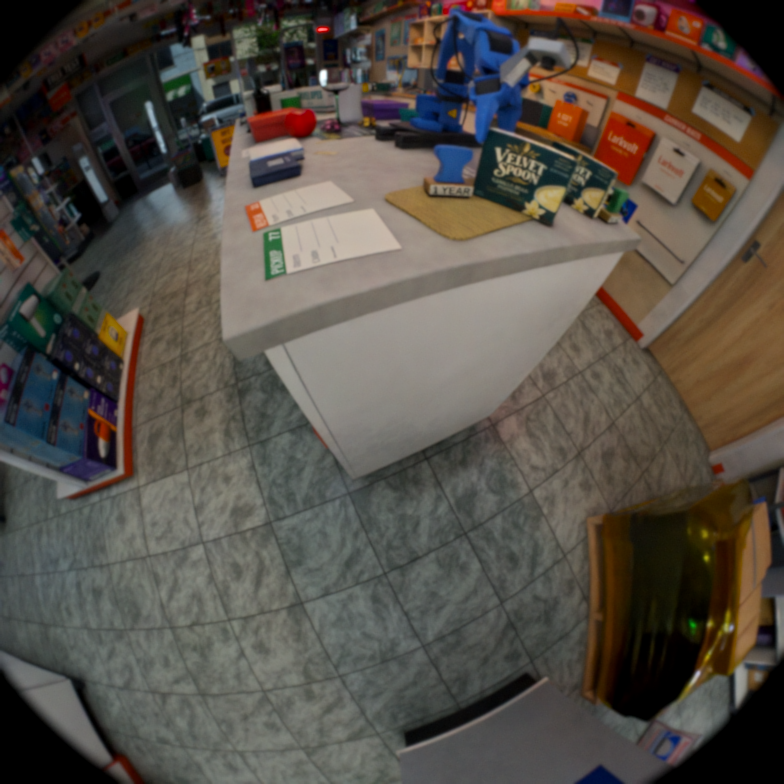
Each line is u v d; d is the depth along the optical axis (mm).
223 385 1168
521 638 658
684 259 853
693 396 1076
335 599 759
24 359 427
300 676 582
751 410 658
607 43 437
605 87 683
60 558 588
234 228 246
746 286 566
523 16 602
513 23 740
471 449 1052
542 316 414
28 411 419
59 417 574
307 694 541
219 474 963
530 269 259
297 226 238
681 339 1088
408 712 513
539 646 628
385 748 407
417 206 257
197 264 1664
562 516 899
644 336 1313
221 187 2515
